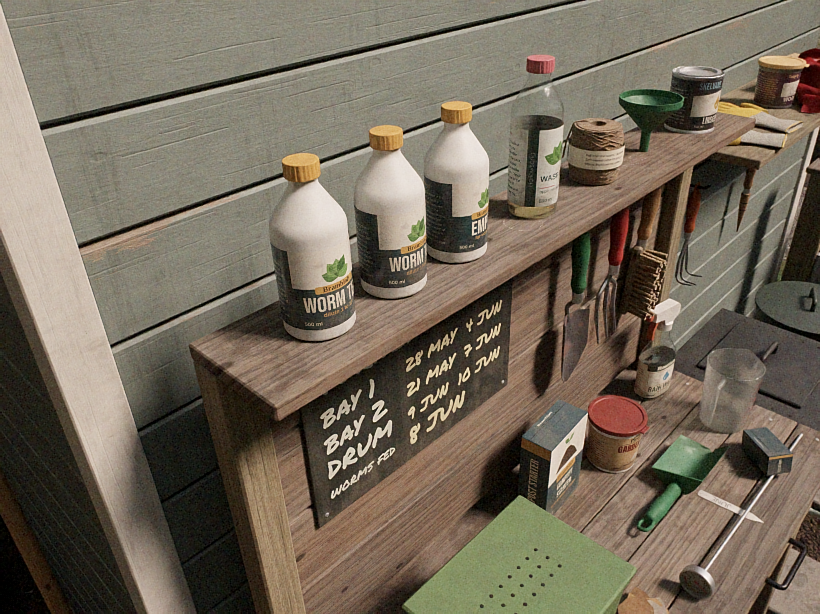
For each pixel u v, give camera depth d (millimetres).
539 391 1300
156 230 747
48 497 1284
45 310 676
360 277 779
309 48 809
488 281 795
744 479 1335
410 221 715
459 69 1012
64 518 1240
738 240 2336
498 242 872
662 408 1521
